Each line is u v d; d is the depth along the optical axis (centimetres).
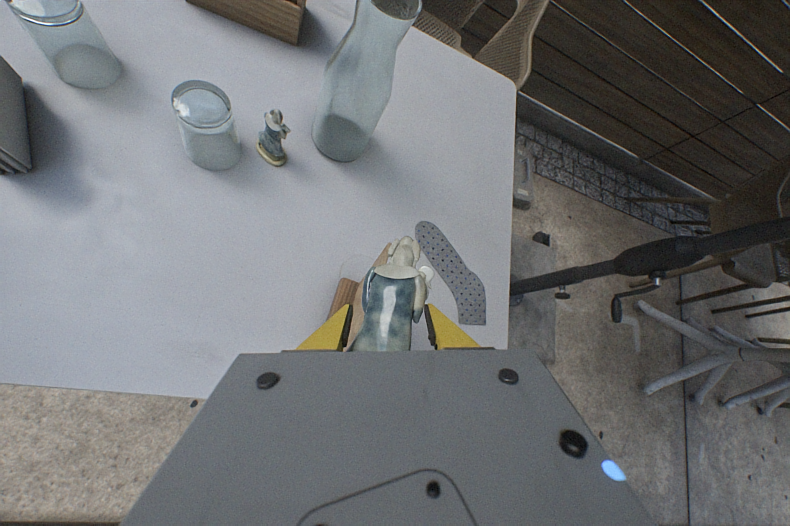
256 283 44.7
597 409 157.7
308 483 6.9
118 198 40.5
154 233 41.2
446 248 58.1
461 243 60.0
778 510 198.2
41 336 35.0
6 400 80.7
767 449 207.7
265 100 50.9
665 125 172.8
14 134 35.6
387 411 8.7
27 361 34.2
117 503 84.6
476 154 66.4
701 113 162.5
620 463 156.0
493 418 8.6
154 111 44.3
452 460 7.4
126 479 86.3
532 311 143.9
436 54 68.0
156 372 38.3
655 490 161.3
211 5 49.5
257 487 6.8
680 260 80.8
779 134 167.8
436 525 6.2
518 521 6.2
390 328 16.2
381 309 16.7
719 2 117.6
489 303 59.6
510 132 71.9
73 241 37.8
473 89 70.2
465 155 65.1
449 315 55.7
